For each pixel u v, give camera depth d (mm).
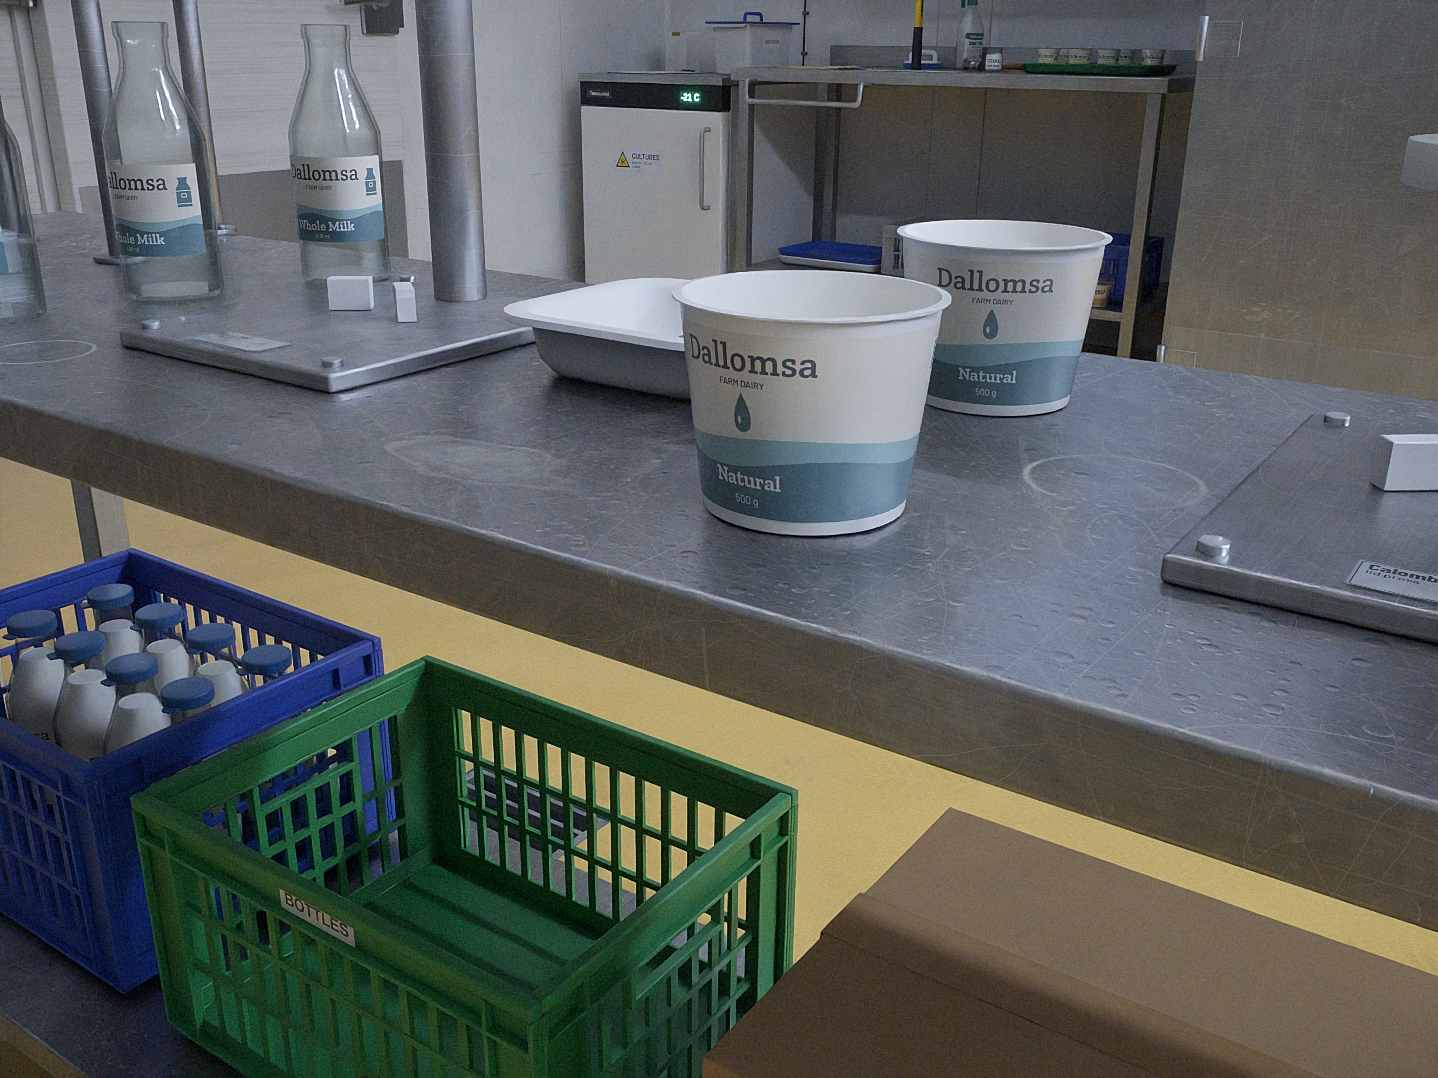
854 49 4777
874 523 545
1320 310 3229
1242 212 3267
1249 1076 684
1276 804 379
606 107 4718
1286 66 3119
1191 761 391
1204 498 589
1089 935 791
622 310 856
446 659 2243
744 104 4387
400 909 1193
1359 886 372
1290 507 542
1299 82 3113
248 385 762
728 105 4475
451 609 2439
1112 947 781
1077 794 416
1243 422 708
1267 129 3181
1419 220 3053
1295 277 3240
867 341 503
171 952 1031
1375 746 382
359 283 904
